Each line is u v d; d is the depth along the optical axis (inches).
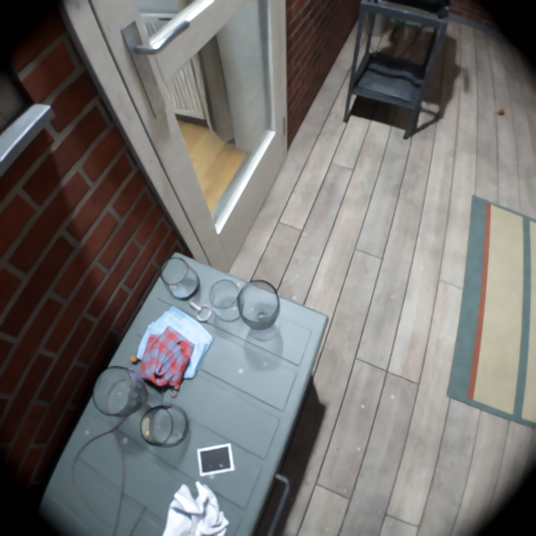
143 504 23.25
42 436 24.86
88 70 18.89
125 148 25.09
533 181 62.93
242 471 24.17
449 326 49.91
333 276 55.74
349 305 53.02
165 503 23.26
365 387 46.75
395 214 61.00
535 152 67.17
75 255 23.62
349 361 48.75
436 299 52.28
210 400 26.96
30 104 16.38
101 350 30.38
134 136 24.64
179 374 27.09
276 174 66.65
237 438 25.39
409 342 49.34
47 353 23.45
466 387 45.05
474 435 41.86
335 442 43.54
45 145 18.09
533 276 52.36
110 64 19.76
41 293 21.39
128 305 32.67
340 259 57.23
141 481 24.11
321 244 59.02
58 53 16.39
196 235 41.01
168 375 27.08
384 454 42.18
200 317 30.61
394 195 63.17
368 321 51.50
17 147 14.91
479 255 55.27
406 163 67.63
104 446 25.52
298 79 61.96
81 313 26.16
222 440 25.48
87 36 17.14
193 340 29.34
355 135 72.15
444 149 68.57
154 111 25.62
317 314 30.02
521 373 44.89
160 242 34.76
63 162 19.87
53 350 24.03
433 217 60.08
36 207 18.95
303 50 58.80
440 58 87.21
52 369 24.43
